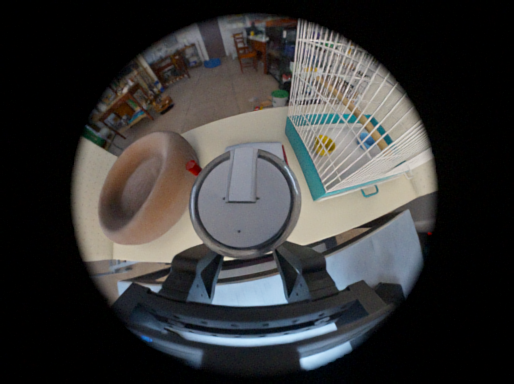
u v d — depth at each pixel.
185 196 0.227
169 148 0.206
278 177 0.082
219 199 0.082
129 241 0.170
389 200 0.213
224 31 2.224
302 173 0.266
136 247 0.255
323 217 0.229
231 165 0.086
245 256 0.069
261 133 0.320
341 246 0.231
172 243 0.249
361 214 0.217
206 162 0.310
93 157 0.227
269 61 1.596
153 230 0.187
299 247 0.084
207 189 0.085
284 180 0.080
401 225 0.188
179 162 0.205
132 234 0.165
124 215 0.239
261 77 1.856
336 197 0.238
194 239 0.247
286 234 0.070
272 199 0.077
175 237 0.253
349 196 0.234
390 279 0.154
